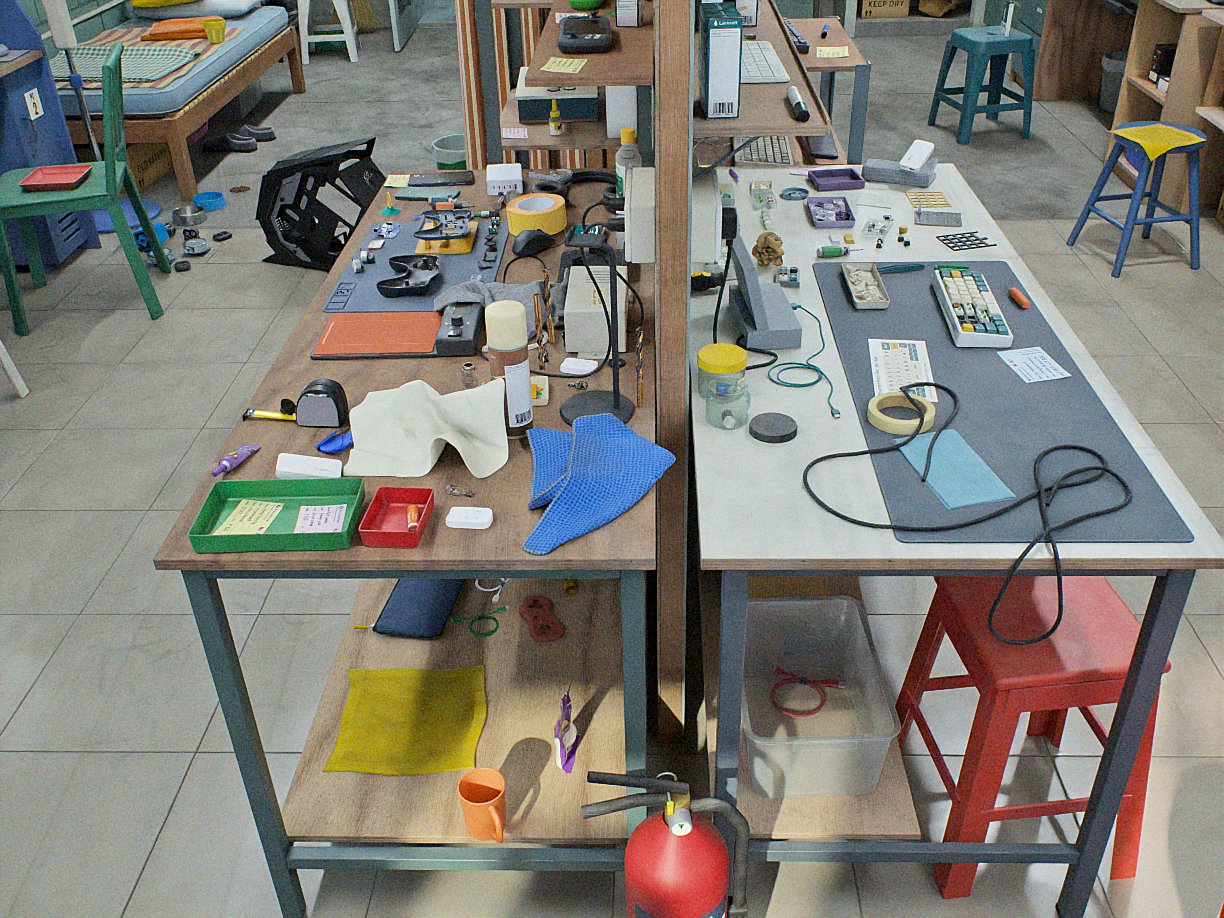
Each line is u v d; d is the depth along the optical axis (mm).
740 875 1552
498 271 2159
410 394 1628
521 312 1542
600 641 2122
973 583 1803
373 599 2242
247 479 1557
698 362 1693
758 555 1387
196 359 3529
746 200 2464
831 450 1588
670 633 1977
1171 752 2083
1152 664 1485
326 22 7684
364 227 2374
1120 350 3445
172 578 2590
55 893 1876
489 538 1429
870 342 1862
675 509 1832
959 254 2180
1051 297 3781
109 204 3585
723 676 1516
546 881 1875
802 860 1728
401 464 1573
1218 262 3998
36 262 3981
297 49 6167
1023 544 1394
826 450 1588
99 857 1935
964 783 1749
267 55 5697
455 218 2403
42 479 2958
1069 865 1751
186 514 1488
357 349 1867
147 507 2837
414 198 2505
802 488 1509
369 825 1770
